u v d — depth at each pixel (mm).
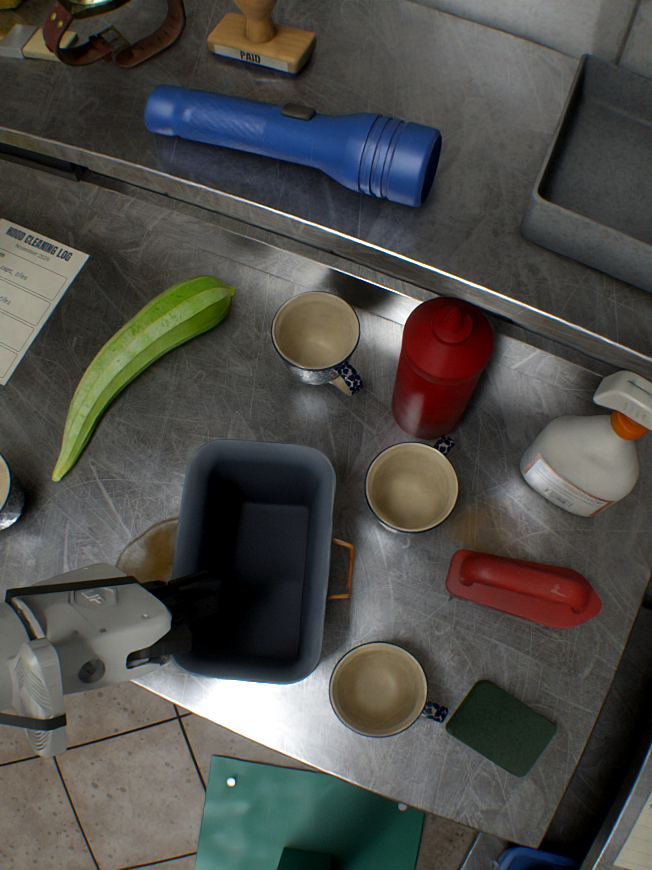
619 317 402
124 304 925
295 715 780
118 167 448
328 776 1572
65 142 448
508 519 835
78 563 833
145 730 1621
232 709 783
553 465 754
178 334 871
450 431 858
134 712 1634
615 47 438
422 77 455
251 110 410
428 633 802
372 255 426
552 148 389
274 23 452
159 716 1631
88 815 1561
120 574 603
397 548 830
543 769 752
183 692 789
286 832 1536
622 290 407
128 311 922
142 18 481
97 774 1591
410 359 698
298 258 864
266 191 431
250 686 790
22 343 912
